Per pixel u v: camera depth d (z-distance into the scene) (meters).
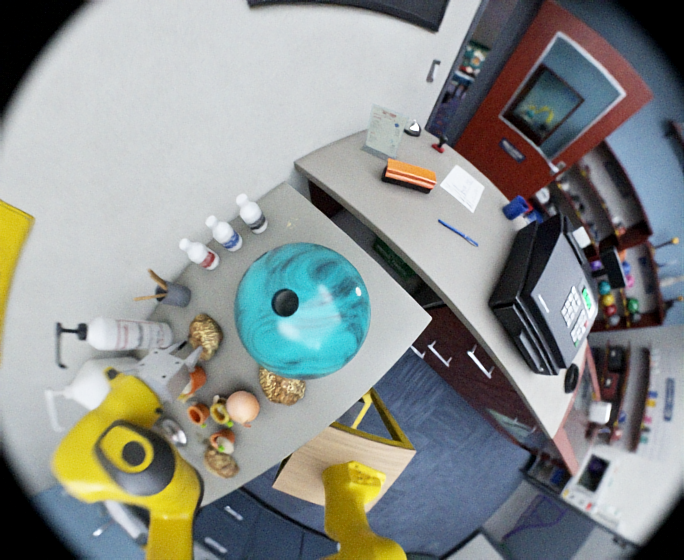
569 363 0.246
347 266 0.234
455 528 0.718
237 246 0.406
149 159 0.140
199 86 0.114
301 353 0.178
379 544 0.104
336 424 0.463
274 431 0.321
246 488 0.794
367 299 0.243
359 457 0.408
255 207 0.358
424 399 1.195
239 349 0.361
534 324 0.294
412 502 0.892
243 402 0.279
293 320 0.172
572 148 0.515
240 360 0.355
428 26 0.156
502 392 0.511
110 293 0.187
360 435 0.446
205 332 0.325
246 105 0.211
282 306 0.211
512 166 1.114
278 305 0.195
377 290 0.429
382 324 0.411
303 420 0.338
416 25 0.157
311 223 0.453
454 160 0.532
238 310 0.188
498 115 0.821
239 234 0.427
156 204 0.212
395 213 0.428
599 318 1.226
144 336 0.236
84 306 0.120
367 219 0.420
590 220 0.926
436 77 0.414
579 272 0.248
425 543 0.646
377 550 0.090
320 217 0.460
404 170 0.400
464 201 0.475
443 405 1.191
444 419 1.159
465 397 1.047
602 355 1.034
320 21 0.107
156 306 0.346
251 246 0.423
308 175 0.452
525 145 0.853
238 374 0.346
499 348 0.375
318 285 0.188
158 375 0.164
